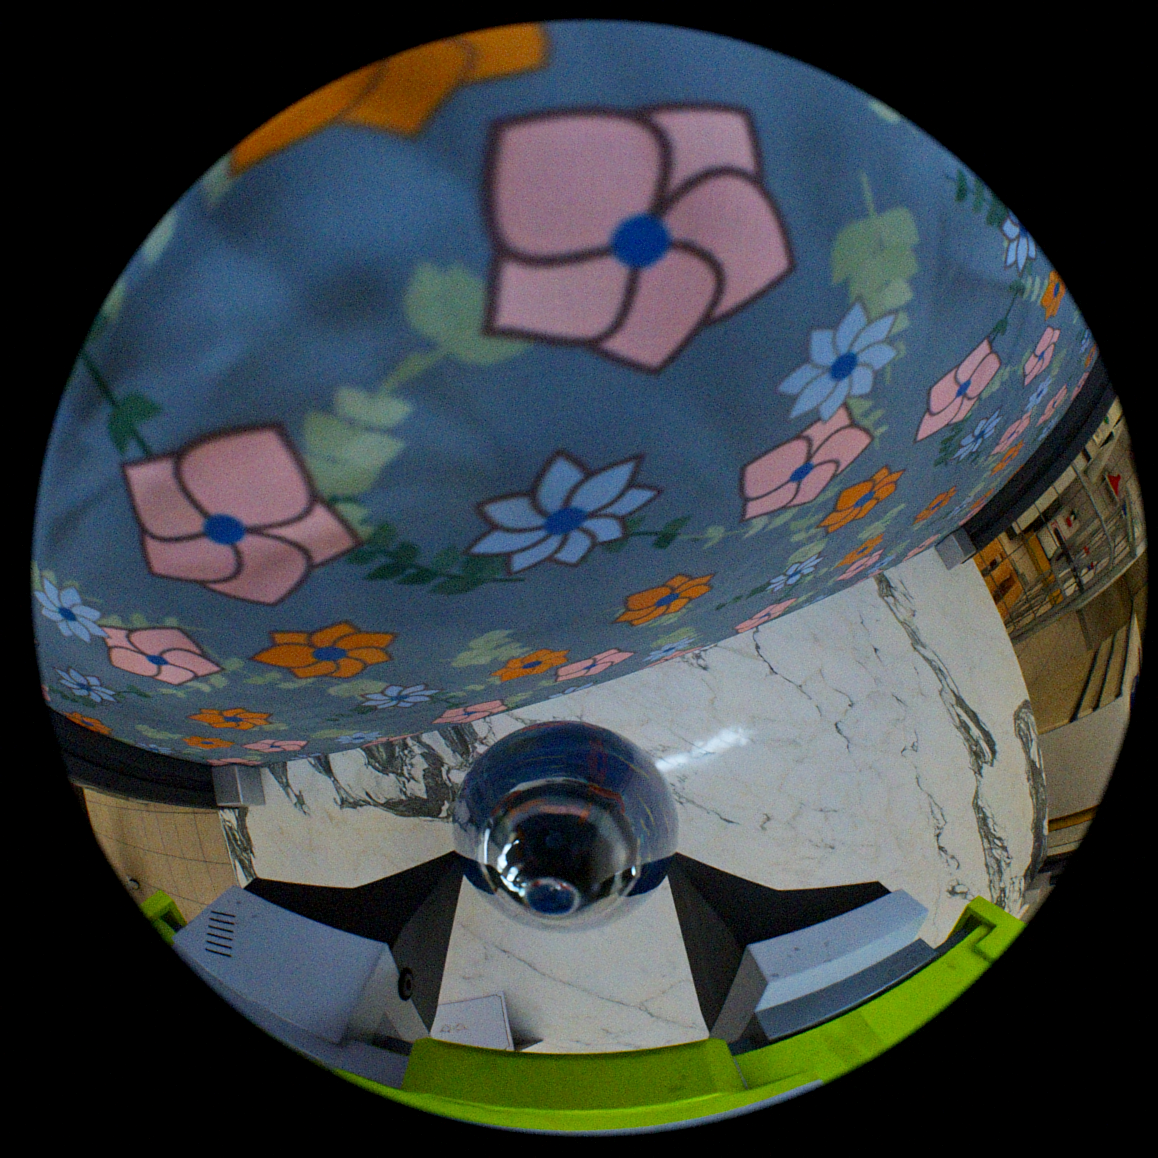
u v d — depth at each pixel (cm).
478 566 11.3
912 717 30.5
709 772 29.1
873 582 37.0
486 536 10.2
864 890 5.6
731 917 6.0
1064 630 131.5
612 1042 17.5
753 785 28.5
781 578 23.2
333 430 5.8
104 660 6.8
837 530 19.2
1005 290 5.4
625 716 31.0
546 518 10.4
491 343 5.6
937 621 35.1
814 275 5.6
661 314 6.0
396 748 29.0
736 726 30.7
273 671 12.4
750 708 31.4
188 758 19.6
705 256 5.1
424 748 29.2
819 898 5.9
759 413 9.1
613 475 9.7
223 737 17.3
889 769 28.4
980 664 32.7
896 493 17.6
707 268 5.3
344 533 8.1
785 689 32.1
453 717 27.2
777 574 22.1
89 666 6.3
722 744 30.1
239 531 6.5
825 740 30.0
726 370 7.6
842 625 34.8
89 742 8.9
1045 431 19.0
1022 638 78.1
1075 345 7.4
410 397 5.9
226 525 6.2
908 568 38.0
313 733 21.3
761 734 30.4
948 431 13.1
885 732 30.0
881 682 32.2
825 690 32.0
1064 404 15.0
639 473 10.0
